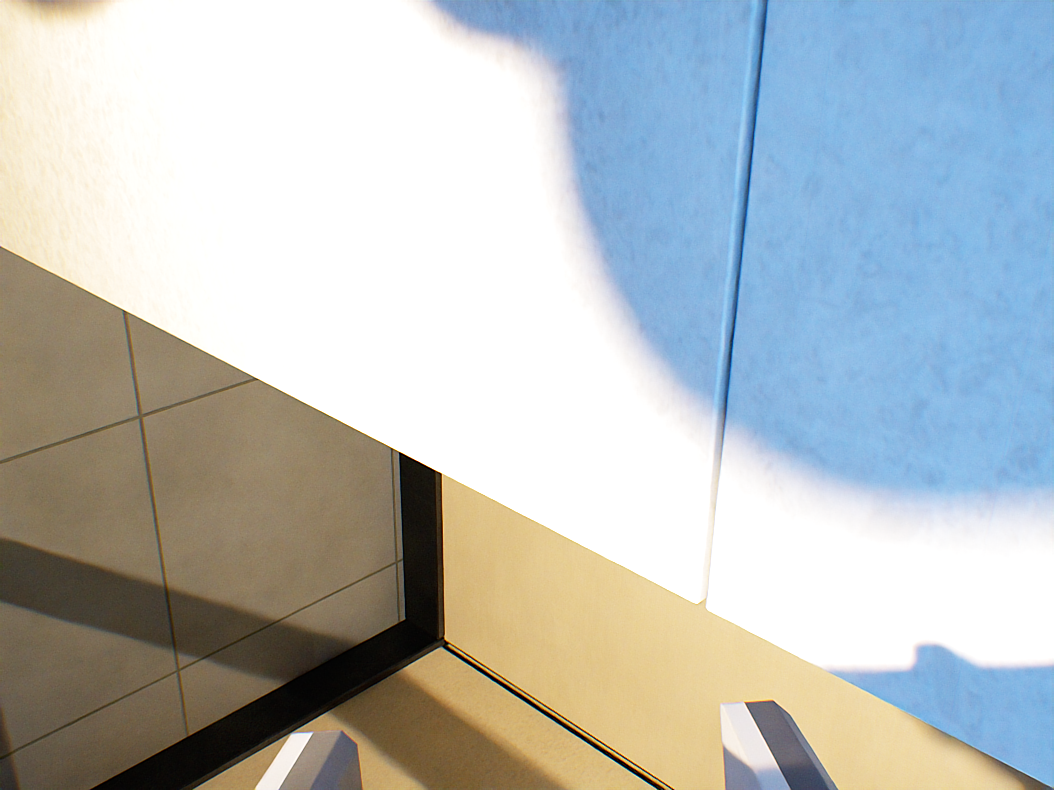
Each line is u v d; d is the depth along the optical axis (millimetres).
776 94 305
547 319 396
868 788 990
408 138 419
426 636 1400
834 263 308
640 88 337
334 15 428
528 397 415
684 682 1117
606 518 405
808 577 348
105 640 1120
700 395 356
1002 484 293
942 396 298
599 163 357
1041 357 276
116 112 575
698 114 325
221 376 1120
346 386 500
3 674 1051
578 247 375
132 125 567
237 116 497
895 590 326
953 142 275
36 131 650
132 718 1175
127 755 1185
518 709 1297
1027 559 294
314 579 1299
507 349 415
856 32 284
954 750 913
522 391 417
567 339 391
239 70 485
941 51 271
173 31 513
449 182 410
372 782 1191
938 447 303
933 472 306
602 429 393
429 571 1360
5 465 988
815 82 296
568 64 354
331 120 449
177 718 1218
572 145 363
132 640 1143
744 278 331
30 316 962
